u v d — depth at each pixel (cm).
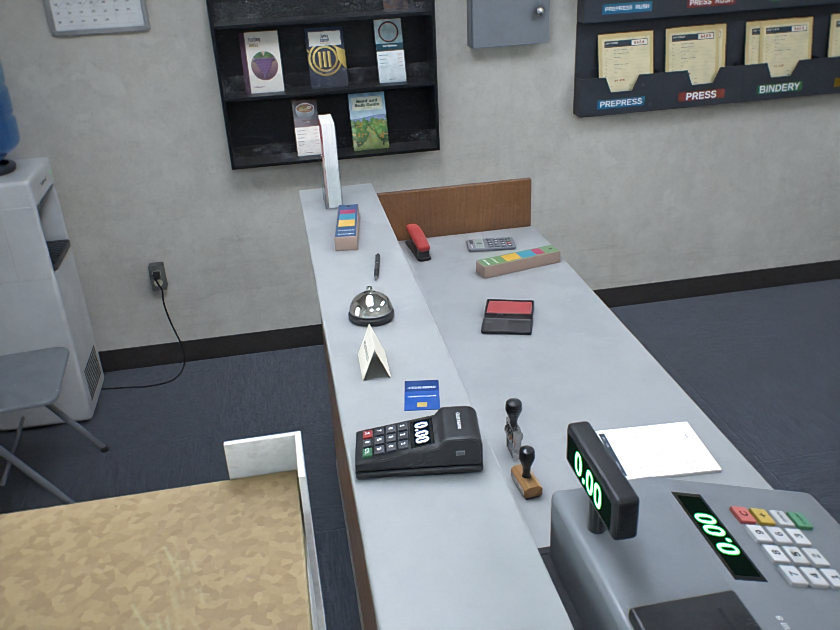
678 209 369.8
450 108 331.0
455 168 342.3
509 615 88.6
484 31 311.5
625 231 369.7
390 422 122.2
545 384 161.8
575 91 335.4
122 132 312.1
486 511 103.6
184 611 34.2
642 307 384.3
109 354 349.6
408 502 105.8
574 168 352.0
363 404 127.0
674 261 381.2
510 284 204.1
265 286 349.5
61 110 304.9
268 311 354.8
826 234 390.0
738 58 343.8
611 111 335.7
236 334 356.5
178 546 37.6
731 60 343.6
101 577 36.1
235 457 41.5
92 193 319.8
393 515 103.7
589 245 369.5
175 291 343.2
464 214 234.2
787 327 360.8
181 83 308.4
